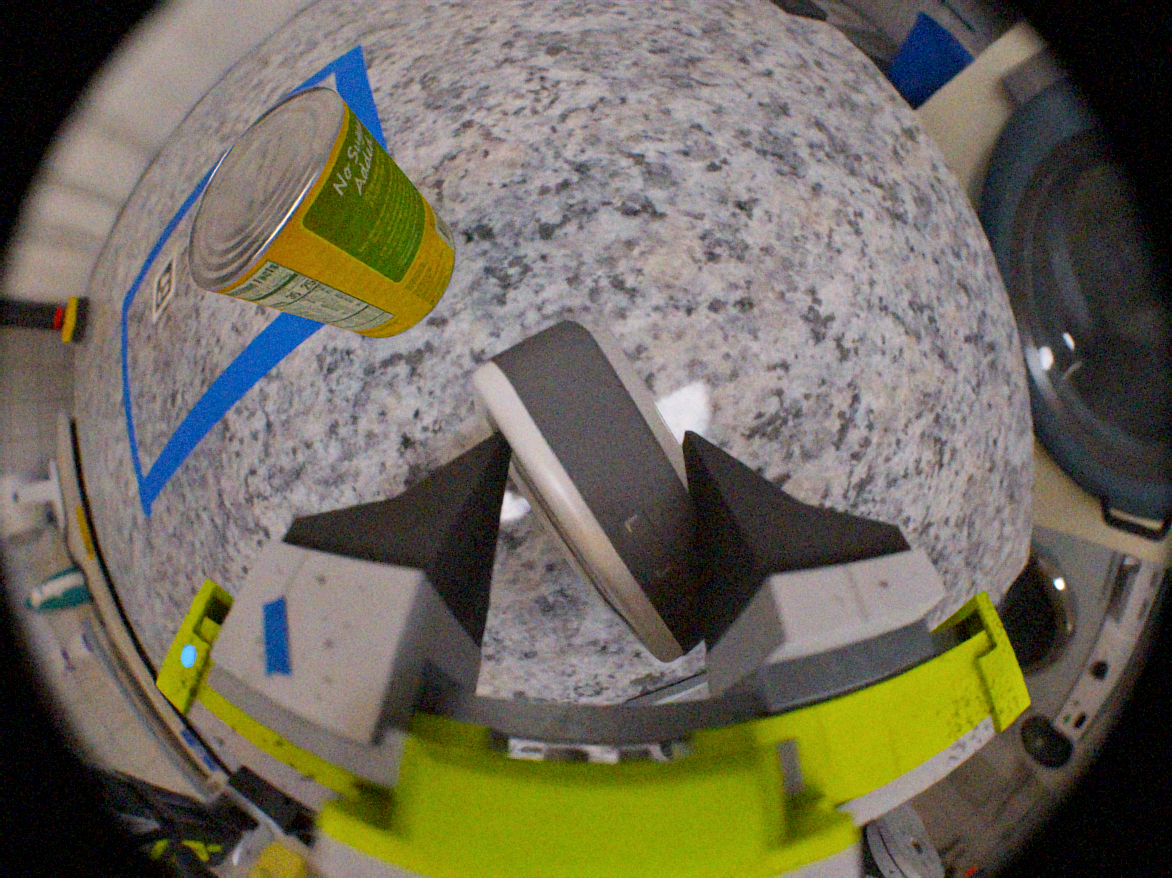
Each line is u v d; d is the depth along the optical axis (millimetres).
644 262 155
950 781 524
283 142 55
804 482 161
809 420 158
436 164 152
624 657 170
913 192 143
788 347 156
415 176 152
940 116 193
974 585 164
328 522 58
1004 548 161
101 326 164
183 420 167
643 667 171
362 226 84
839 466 160
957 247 144
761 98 142
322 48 137
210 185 57
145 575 188
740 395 158
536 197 153
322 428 164
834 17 360
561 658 171
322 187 61
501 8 137
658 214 152
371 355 161
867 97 135
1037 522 272
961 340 151
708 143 148
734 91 143
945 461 158
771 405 158
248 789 126
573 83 145
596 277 156
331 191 65
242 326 161
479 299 158
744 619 52
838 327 154
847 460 159
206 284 60
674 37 139
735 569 59
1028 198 126
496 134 150
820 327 155
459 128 149
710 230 152
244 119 144
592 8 136
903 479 159
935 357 153
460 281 157
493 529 87
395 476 165
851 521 56
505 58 143
